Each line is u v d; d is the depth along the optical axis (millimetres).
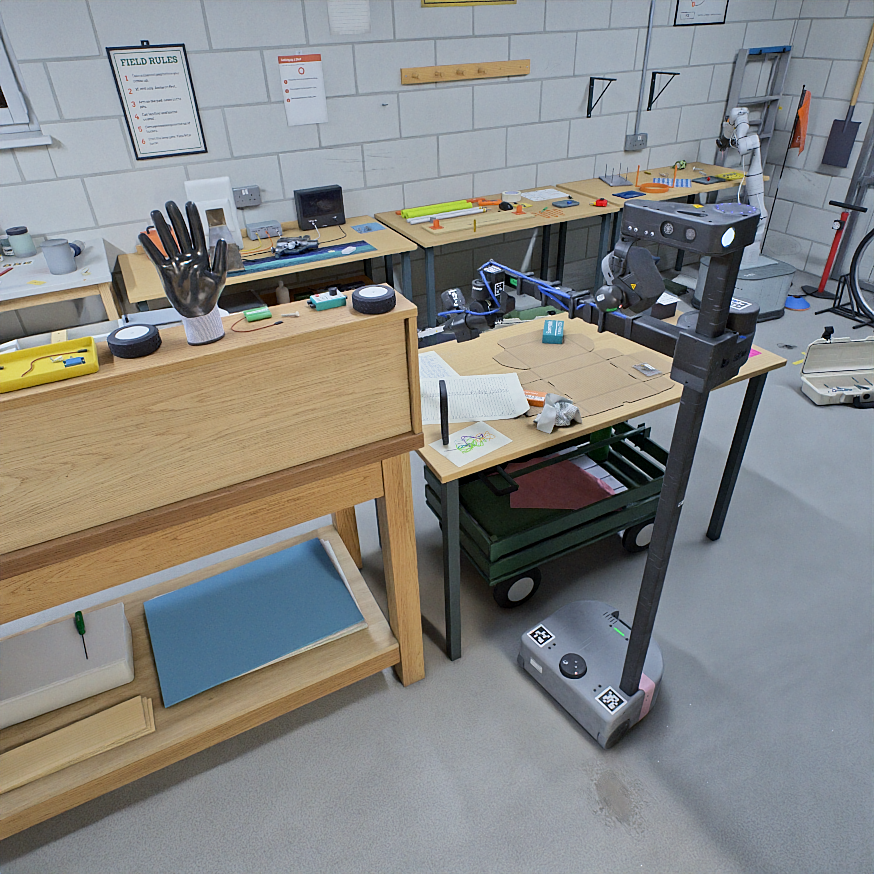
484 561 1944
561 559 2304
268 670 1720
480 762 1691
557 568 2267
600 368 1920
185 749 1599
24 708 1595
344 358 1250
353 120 3233
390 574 1646
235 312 2883
